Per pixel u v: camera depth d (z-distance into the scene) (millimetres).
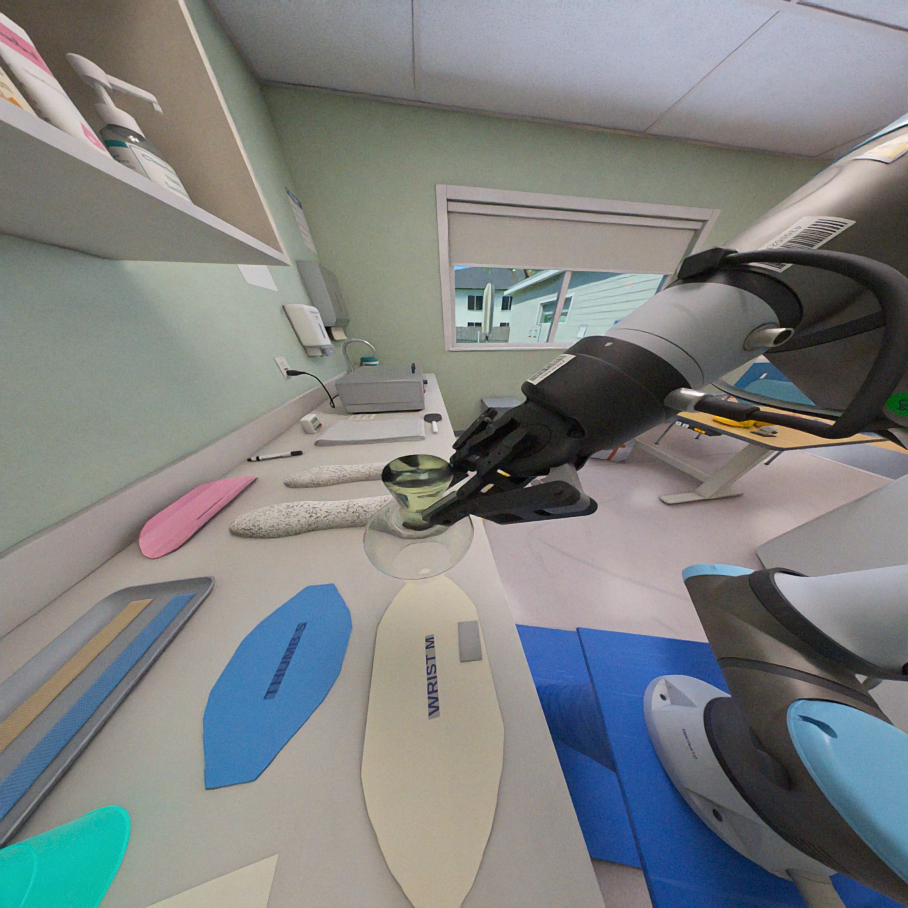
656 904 176
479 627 271
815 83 955
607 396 96
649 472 1831
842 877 185
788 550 1021
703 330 88
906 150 70
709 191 1404
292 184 1129
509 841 159
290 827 163
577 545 1208
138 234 308
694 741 215
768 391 1815
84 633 264
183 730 203
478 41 817
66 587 311
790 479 1745
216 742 195
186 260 422
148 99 292
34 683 228
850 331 92
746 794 179
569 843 158
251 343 729
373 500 420
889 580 170
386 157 1131
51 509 318
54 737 197
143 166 296
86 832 150
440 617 281
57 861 135
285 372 879
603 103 1039
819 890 162
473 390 2105
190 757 190
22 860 128
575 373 103
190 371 529
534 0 715
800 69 904
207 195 376
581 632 335
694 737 216
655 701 261
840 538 867
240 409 656
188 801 172
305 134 1052
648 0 715
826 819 139
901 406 85
